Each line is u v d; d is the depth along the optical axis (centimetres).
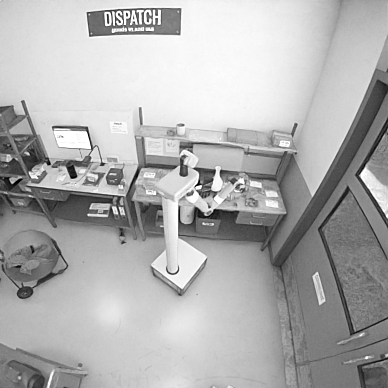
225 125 231.9
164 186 147.6
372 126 131.2
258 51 176.3
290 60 178.2
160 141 248.8
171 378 177.2
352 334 123.5
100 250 279.2
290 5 145.0
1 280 224.7
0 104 219.5
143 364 184.9
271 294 249.3
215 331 215.5
